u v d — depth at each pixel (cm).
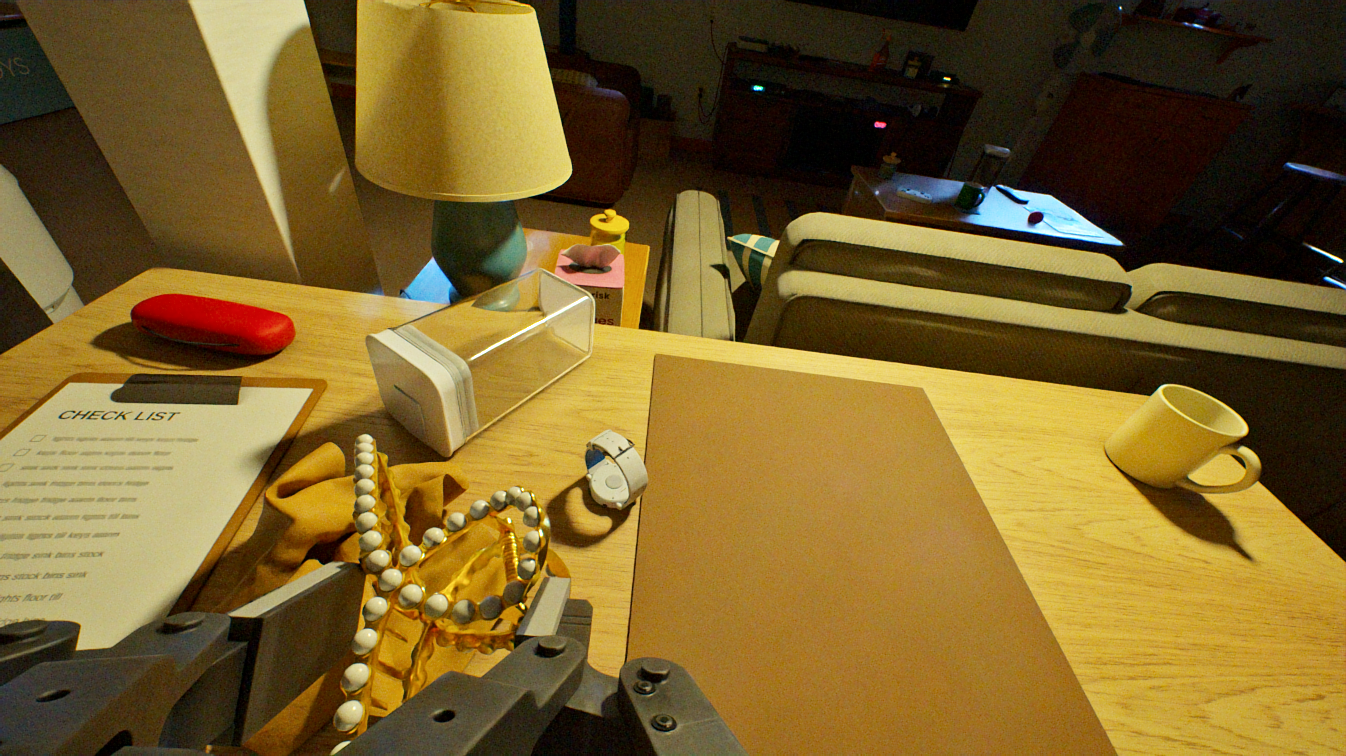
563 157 75.4
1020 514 51.3
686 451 51.3
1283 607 47.0
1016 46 331.7
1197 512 55.0
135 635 7.9
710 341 67.1
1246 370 77.1
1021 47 331.9
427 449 47.5
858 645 38.6
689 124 369.5
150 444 43.4
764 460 51.8
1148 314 80.5
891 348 76.6
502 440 49.5
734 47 317.4
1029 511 51.8
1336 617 46.9
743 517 46.1
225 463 43.0
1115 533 51.1
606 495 44.9
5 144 238.7
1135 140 328.4
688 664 35.9
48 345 50.9
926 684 37.1
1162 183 345.4
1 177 106.5
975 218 208.8
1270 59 331.4
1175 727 37.5
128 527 37.8
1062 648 41.0
